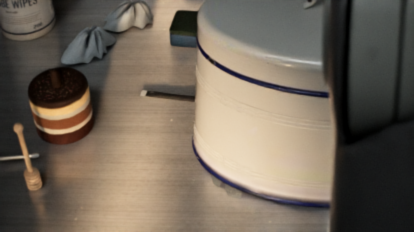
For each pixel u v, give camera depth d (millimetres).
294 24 737
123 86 1015
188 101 982
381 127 255
